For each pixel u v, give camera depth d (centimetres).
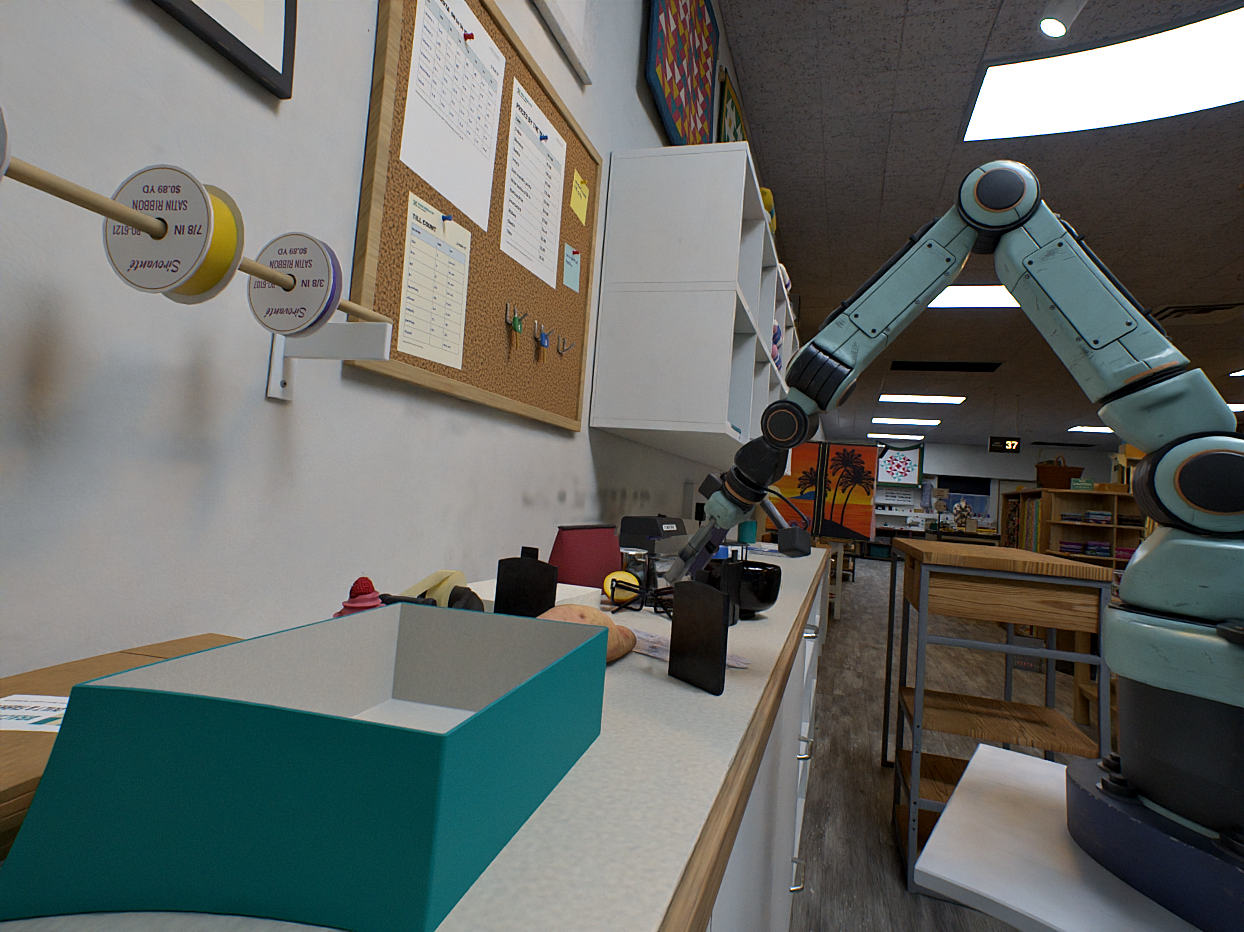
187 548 58.5
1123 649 49.0
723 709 57.3
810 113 307.9
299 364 69.1
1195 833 50.9
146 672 32.6
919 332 658.4
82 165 50.5
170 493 56.7
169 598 57.3
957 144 321.5
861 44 260.2
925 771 227.5
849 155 341.4
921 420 1247.3
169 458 56.5
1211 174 345.6
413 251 83.5
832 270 506.1
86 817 29.2
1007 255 61.2
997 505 1591.5
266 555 66.4
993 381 860.3
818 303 589.5
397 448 84.7
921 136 319.4
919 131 315.5
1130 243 422.5
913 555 230.0
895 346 720.3
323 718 27.5
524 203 110.3
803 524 382.6
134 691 29.4
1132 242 420.9
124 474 53.3
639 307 144.6
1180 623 50.9
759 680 67.7
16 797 32.7
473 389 97.4
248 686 38.6
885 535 1653.8
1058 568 197.9
